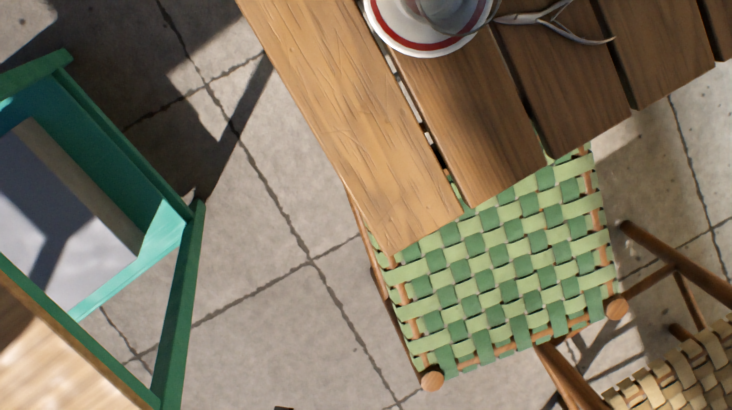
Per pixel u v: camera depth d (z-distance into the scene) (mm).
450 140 596
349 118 573
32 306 571
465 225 946
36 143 994
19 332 572
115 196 1109
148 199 1120
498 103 593
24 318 569
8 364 579
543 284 999
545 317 1016
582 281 1006
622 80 616
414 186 604
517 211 955
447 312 983
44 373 587
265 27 538
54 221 1004
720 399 1137
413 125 585
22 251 1009
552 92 598
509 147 608
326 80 560
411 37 549
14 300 562
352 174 590
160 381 700
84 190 1035
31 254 1013
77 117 1059
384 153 589
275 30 540
